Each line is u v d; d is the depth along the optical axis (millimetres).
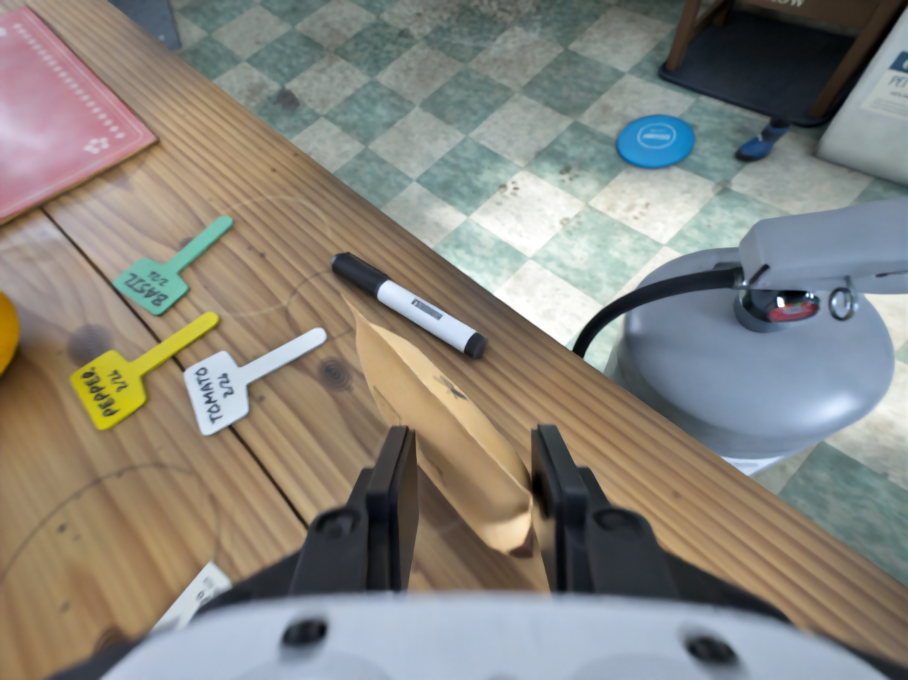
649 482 272
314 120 1655
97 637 279
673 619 68
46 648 280
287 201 418
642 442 282
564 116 1494
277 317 362
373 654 62
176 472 315
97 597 288
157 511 305
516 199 1370
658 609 70
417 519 147
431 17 1824
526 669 58
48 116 500
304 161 439
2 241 434
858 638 235
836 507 921
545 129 1481
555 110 1512
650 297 423
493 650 61
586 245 1261
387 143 1556
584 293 1194
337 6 1937
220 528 294
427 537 274
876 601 240
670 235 1238
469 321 336
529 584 257
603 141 1422
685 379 441
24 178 461
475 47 1710
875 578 244
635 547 92
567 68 1589
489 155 1467
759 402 421
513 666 59
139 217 430
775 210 1227
